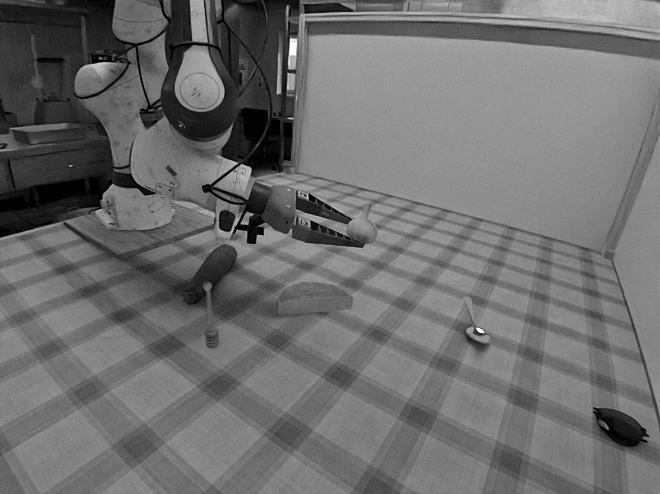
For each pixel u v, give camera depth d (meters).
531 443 0.414
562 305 0.738
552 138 1.059
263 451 0.380
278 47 5.589
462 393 0.486
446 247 0.976
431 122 1.252
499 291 0.771
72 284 0.634
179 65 0.427
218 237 0.525
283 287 0.703
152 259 0.755
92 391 0.423
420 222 1.152
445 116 1.219
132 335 0.528
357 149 1.447
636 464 0.386
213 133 0.458
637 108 0.908
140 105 0.763
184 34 0.435
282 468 0.364
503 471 0.377
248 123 5.095
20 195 3.026
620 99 0.925
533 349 0.589
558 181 1.086
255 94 6.134
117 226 0.838
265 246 0.871
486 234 1.110
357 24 1.281
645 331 0.616
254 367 0.497
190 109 0.426
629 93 0.908
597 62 0.928
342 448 0.393
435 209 1.308
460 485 0.360
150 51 0.717
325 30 1.357
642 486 0.358
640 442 0.416
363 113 1.384
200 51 0.439
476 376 0.519
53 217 3.013
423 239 1.015
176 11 0.438
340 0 2.674
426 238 1.025
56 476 0.319
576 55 0.952
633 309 0.718
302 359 0.522
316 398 0.457
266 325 0.588
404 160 1.353
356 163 1.470
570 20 0.908
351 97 1.390
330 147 1.514
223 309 0.616
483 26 1.062
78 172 1.741
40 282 0.627
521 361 0.558
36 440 0.350
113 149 0.788
